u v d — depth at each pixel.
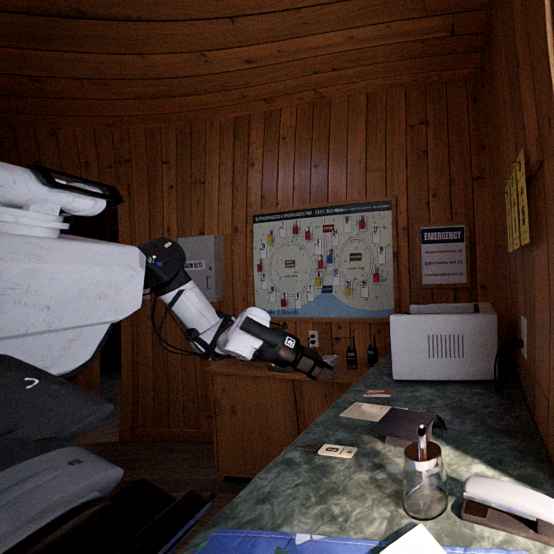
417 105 1.839
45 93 1.812
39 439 0.223
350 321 1.865
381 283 1.850
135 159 2.105
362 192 1.879
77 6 1.275
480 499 0.379
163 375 2.076
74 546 0.201
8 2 1.312
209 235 1.922
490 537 0.352
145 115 1.949
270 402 1.534
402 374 0.966
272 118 1.964
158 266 0.644
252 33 1.320
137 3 1.224
